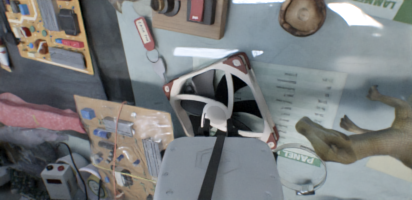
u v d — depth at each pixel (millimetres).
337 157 187
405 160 178
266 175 171
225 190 154
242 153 196
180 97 348
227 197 148
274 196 152
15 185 746
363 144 193
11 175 747
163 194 155
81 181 567
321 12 229
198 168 178
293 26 250
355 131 237
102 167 413
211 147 205
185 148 206
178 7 286
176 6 285
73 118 509
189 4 269
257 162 185
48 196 668
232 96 308
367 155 190
